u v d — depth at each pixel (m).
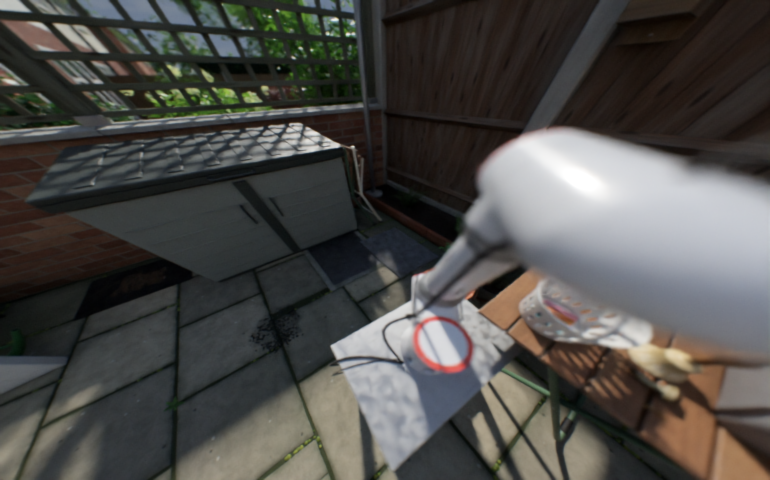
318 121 1.452
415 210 1.857
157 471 0.669
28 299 1.244
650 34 0.592
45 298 1.247
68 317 1.136
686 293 0.079
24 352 0.989
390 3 1.160
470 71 1.050
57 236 1.138
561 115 0.876
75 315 1.139
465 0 0.895
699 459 0.281
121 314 1.143
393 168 2.089
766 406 0.278
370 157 1.761
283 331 1.042
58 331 1.072
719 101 0.599
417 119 1.479
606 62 0.709
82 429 0.757
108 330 1.075
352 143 1.738
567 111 0.856
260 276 1.348
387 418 0.413
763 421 0.267
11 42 0.738
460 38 0.999
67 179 0.695
